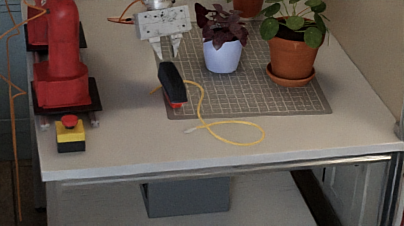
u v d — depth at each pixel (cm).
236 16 273.3
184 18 255.1
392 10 255.5
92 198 324.5
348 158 249.7
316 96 267.2
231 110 258.5
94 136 244.6
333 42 298.3
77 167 232.1
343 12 292.3
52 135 244.2
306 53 264.4
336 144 246.2
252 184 335.9
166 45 290.8
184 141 244.4
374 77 271.6
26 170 378.3
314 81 274.8
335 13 299.3
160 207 314.6
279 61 267.4
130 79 271.8
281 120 255.5
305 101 264.5
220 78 273.9
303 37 263.6
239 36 269.9
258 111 258.6
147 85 269.1
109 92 264.8
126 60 281.8
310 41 260.2
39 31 280.5
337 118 257.7
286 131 250.8
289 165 246.3
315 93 268.7
